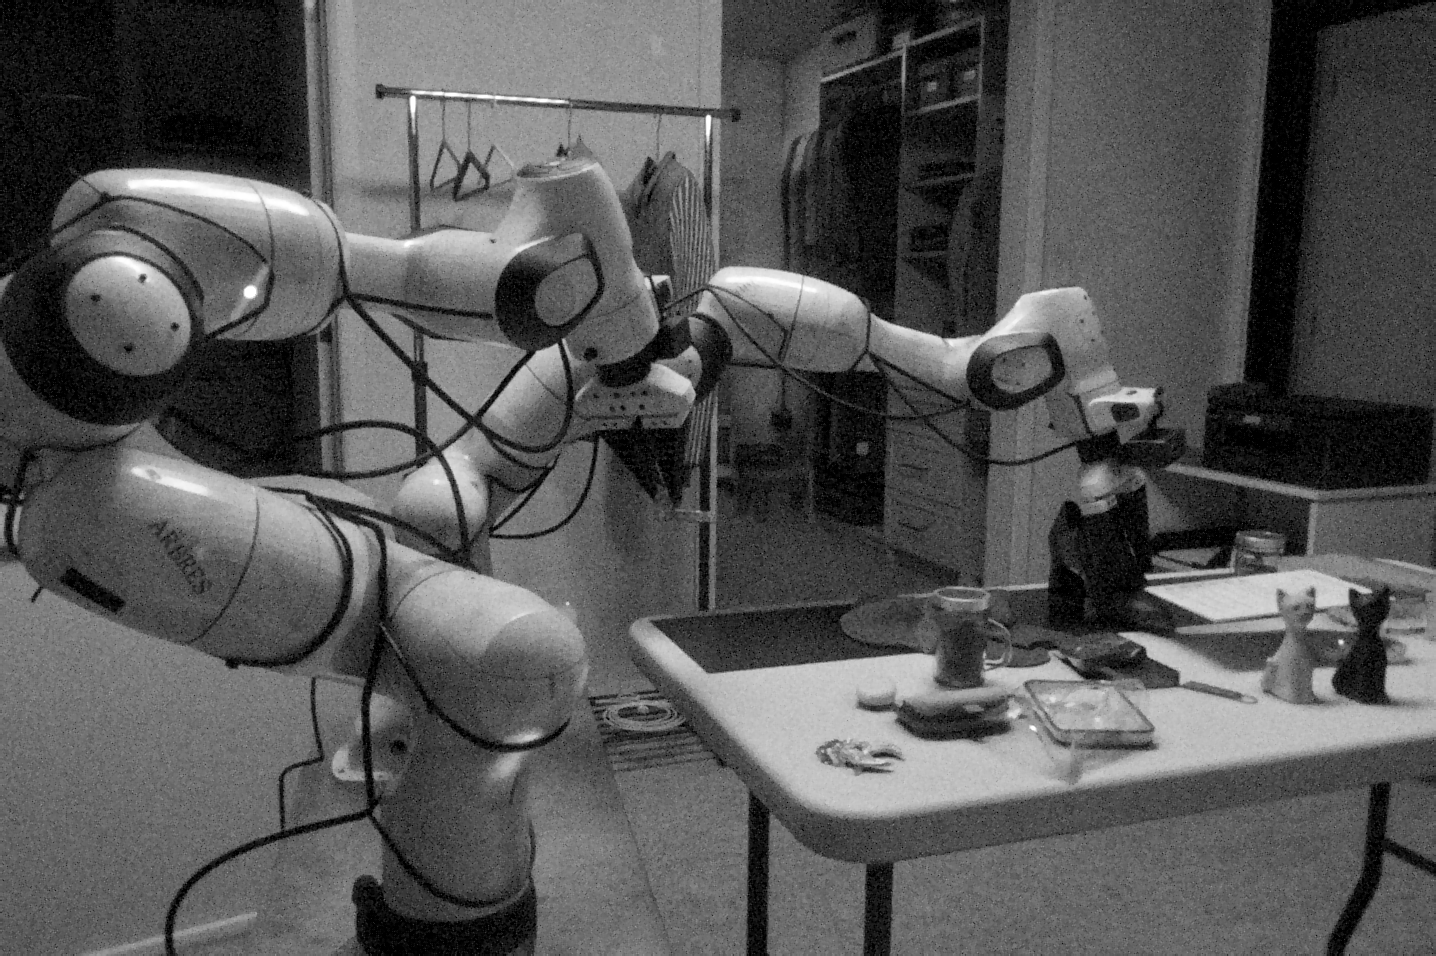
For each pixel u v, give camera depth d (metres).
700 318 1.387
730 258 6.910
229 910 2.142
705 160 2.834
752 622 1.453
